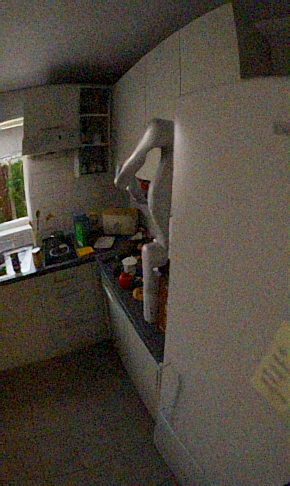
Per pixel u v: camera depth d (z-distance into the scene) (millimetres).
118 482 724
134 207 2067
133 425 1129
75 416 1131
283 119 160
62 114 1203
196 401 437
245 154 227
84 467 782
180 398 519
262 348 244
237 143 234
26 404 1093
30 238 1641
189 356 440
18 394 1145
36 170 1487
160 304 761
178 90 703
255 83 176
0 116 1104
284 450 173
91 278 1535
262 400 240
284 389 199
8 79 864
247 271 262
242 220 257
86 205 1877
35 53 712
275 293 219
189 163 335
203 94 263
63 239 1654
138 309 948
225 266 302
